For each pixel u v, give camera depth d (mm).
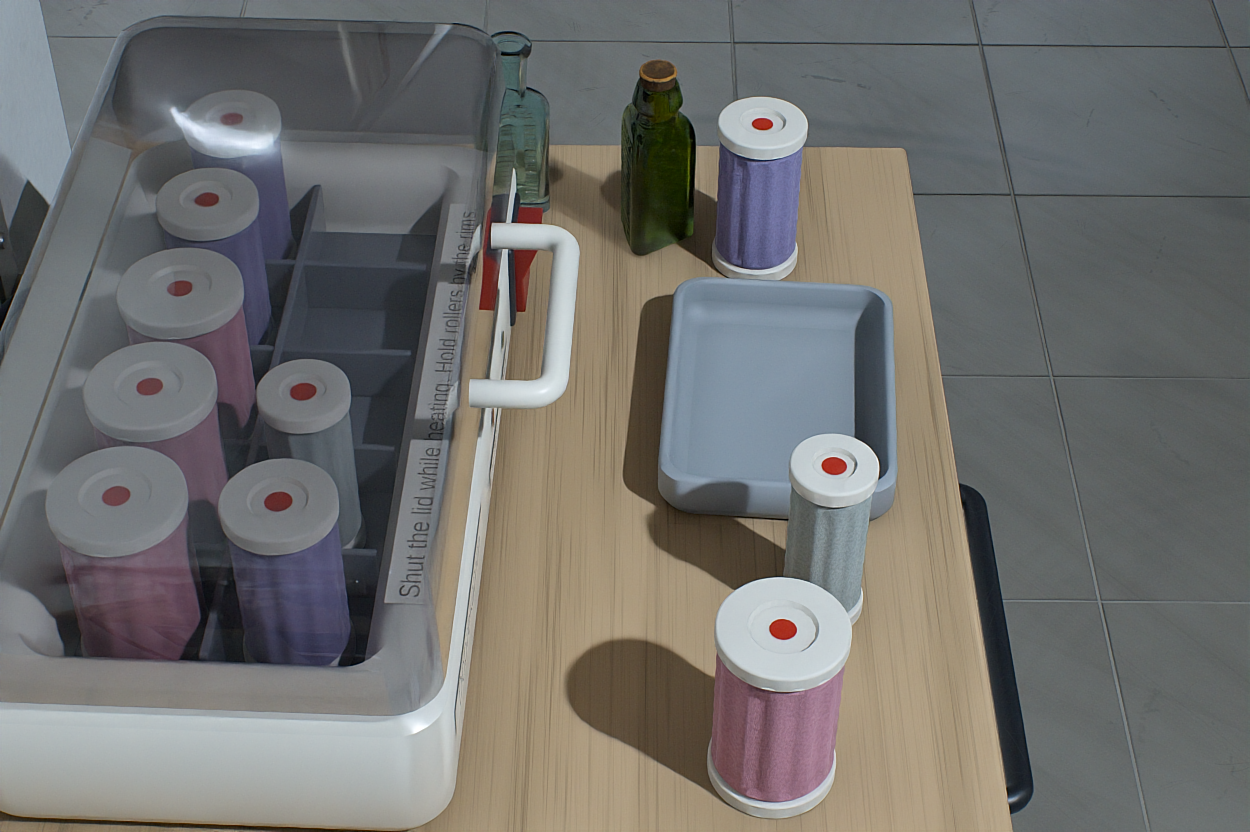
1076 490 1986
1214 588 1894
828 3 2605
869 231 877
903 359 818
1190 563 1916
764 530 750
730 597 635
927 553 742
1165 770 1744
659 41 2542
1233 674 1820
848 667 704
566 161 911
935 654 708
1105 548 1929
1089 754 1755
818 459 681
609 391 803
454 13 2583
